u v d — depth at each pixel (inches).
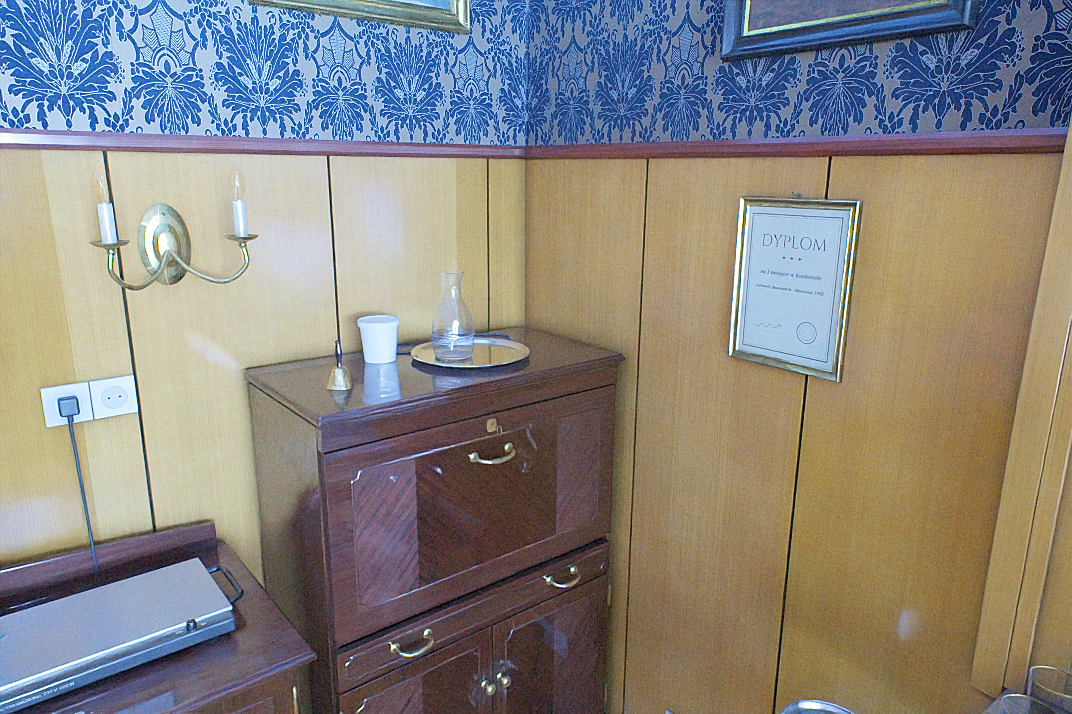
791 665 67.15
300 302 72.47
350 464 59.62
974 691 54.81
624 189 74.39
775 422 64.53
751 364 65.58
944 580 55.22
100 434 63.88
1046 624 49.11
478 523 69.33
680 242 69.78
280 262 70.47
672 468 74.92
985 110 49.23
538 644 77.84
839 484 60.65
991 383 50.70
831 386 59.89
